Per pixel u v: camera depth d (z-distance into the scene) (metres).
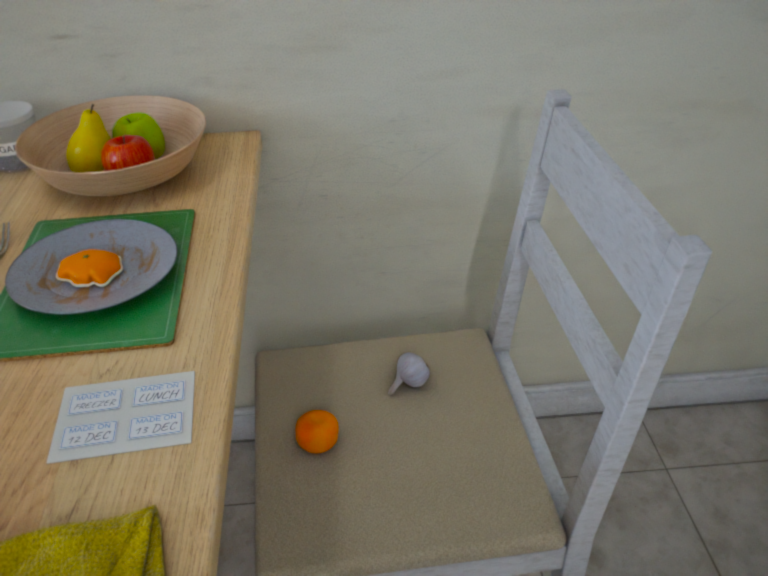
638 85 1.274
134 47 1.167
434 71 1.230
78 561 0.571
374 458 1.040
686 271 0.706
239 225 1.007
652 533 1.462
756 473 1.574
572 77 1.256
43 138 1.120
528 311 1.549
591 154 0.898
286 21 1.163
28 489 0.652
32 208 1.058
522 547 0.930
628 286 0.810
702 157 1.368
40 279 0.887
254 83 1.216
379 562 0.912
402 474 1.016
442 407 1.117
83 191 1.018
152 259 0.914
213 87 1.215
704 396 1.723
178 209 1.046
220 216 1.028
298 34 1.176
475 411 1.109
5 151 1.126
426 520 0.955
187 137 1.159
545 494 0.984
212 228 1.002
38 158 1.090
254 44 1.179
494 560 0.951
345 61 1.208
